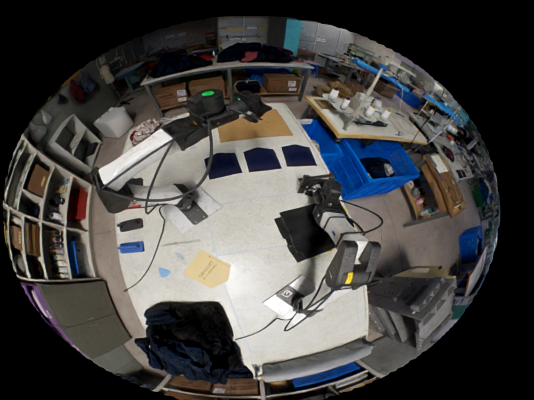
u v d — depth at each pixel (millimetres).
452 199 838
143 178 769
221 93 272
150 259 654
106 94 1765
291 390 614
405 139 970
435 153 1956
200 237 689
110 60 963
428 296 458
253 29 1220
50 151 920
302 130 869
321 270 651
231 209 725
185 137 331
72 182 1294
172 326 506
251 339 549
